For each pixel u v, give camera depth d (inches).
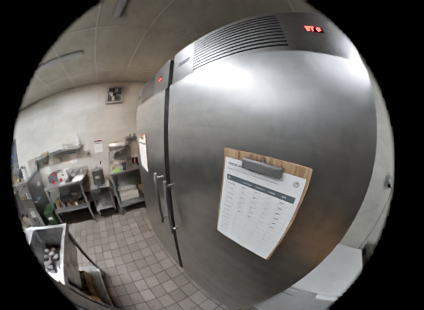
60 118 39.80
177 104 18.89
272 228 9.76
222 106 12.42
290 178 8.21
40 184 25.04
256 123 10.01
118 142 78.46
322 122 5.48
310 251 6.22
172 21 20.59
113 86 66.13
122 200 79.09
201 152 16.37
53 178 35.59
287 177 8.41
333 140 5.00
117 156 88.80
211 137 14.53
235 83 10.51
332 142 5.10
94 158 73.74
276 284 8.61
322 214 5.96
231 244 14.82
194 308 21.77
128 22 13.37
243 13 14.23
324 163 5.91
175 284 34.10
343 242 12.59
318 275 8.67
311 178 6.92
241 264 13.71
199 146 16.47
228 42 9.58
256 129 10.14
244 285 13.48
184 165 20.13
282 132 8.37
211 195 16.33
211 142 14.68
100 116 69.36
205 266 22.39
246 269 13.00
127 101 82.10
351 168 3.77
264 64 7.59
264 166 9.54
